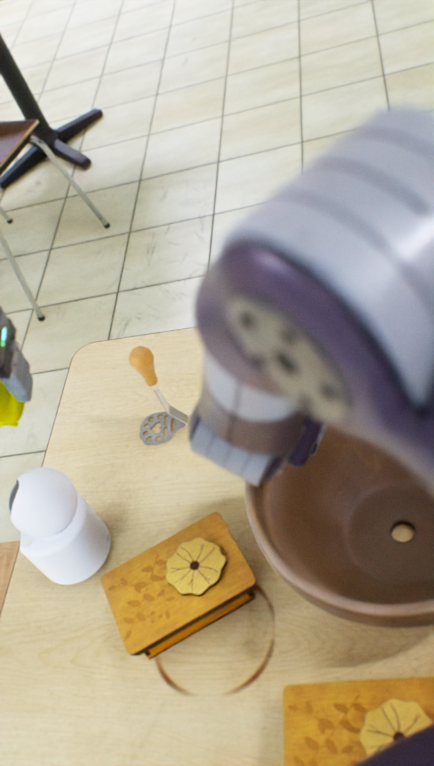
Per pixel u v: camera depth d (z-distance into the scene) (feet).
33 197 9.829
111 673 2.730
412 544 2.661
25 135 7.728
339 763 2.208
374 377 0.717
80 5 13.493
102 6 13.158
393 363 0.714
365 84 9.133
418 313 0.697
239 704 2.525
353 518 2.789
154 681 2.663
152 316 7.651
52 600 2.996
